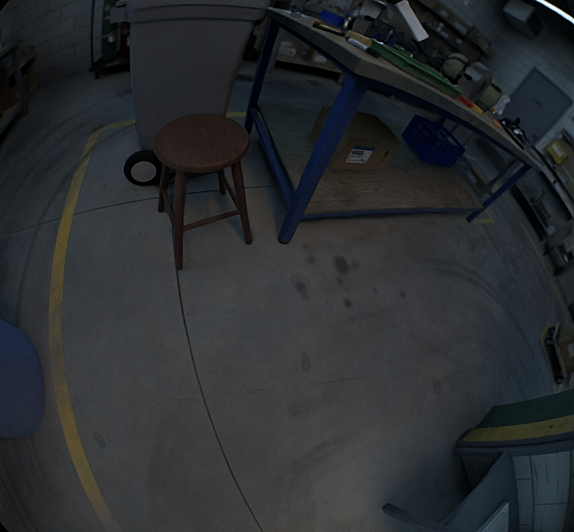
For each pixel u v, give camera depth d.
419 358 1.022
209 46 0.557
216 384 0.720
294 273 1.021
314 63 2.150
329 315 0.982
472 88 0.669
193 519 0.441
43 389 0.425
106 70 1.383
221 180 0.979
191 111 0.778
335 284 1.062
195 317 0.802
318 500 0.606
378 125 1.121
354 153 1.057
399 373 0.955
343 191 1.055
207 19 0.457
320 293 1.017
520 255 2.025
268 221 1.103
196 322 0.795
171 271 0.844
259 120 1.170
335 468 0.688
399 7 0.503
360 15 0.570
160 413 0.604
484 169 2.917
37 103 0.907
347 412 0.811
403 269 1.247
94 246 0.757
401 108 2.762
